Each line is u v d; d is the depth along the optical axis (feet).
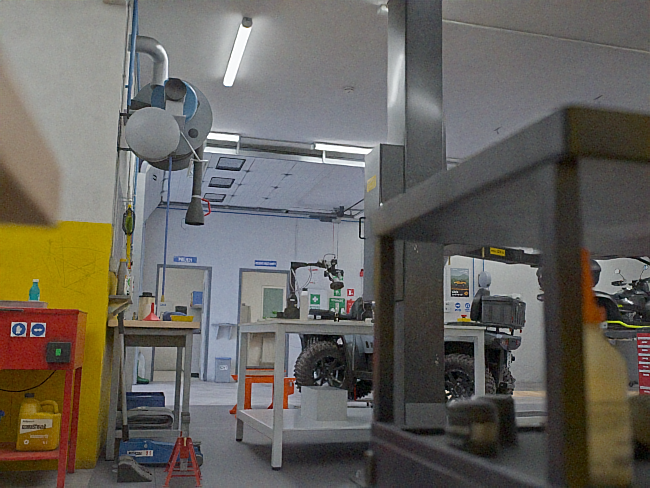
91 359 12.748
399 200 2.901
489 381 19.577
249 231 40.299
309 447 15.512
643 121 1.807
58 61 13.361
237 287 39.629
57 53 13.378
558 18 15.866
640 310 35.885
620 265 47.147
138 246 24.618
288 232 40.946
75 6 13.606
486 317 20.397
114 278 15.571
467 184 2.276
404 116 11.852
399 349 11.429
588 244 3.250
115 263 13.305
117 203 14.087
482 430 2.571
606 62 18.265
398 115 12.154
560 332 1.731
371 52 17.948
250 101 21.842
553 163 1.802
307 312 15.232
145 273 38.317
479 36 16.881
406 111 11.828
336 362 22.279
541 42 17.142
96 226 13.114
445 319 42.952
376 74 19.418
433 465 2.419
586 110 1.762
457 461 2.228
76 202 13.076
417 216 2.697
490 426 2.585
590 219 2.609
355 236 42.088
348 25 16.442
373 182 11.868
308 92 20.941
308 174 29.636
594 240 3.124
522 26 16.303
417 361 11.216
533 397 31.763
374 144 26.310
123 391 12.940
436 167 11.824
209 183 31.652
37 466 12.243
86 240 13.027
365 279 11.991
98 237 13.095
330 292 41.132
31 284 12.648
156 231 38.815
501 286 44.374
